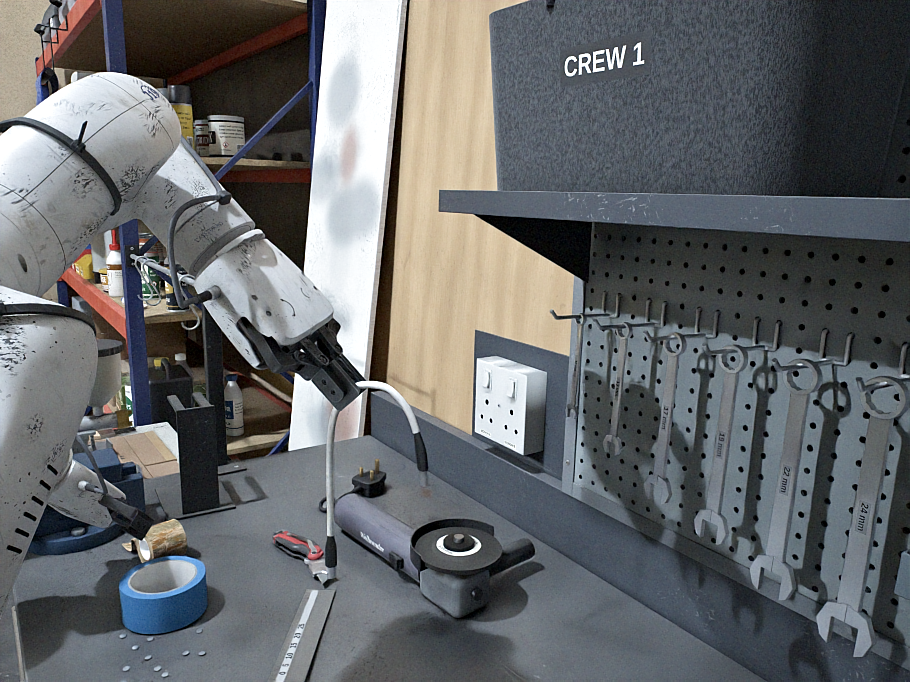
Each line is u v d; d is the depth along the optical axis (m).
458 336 1.569
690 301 0.838
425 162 1.651
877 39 0.540
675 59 0.568
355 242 1.843
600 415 0.979
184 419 1.135
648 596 0.941
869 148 0.572
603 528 0.998
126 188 0.479
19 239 0.406
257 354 0.623
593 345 0.977
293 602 0.932
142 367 1.961
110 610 0.906
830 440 0.715
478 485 1.246
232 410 2.297
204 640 0.850
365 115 1.807
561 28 0.665
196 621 0.887
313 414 2.045
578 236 0.939
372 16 1.783
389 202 1.798
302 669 0.791
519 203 0.709
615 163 0.637
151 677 0.784
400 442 1.468
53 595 0.936
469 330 1.534
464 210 0.788
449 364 1.603
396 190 1.766
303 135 2.303
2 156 0.433
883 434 0.614
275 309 0.609
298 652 0.821
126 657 0.816
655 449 0.904
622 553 0.972
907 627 0.671
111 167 0.466
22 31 3.232
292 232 2.463
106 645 0.837
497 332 1.453
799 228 0.473
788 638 0.777
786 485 0.691
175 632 0.864
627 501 0.954
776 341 0.748
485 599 0.921
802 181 0.530
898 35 0.556
